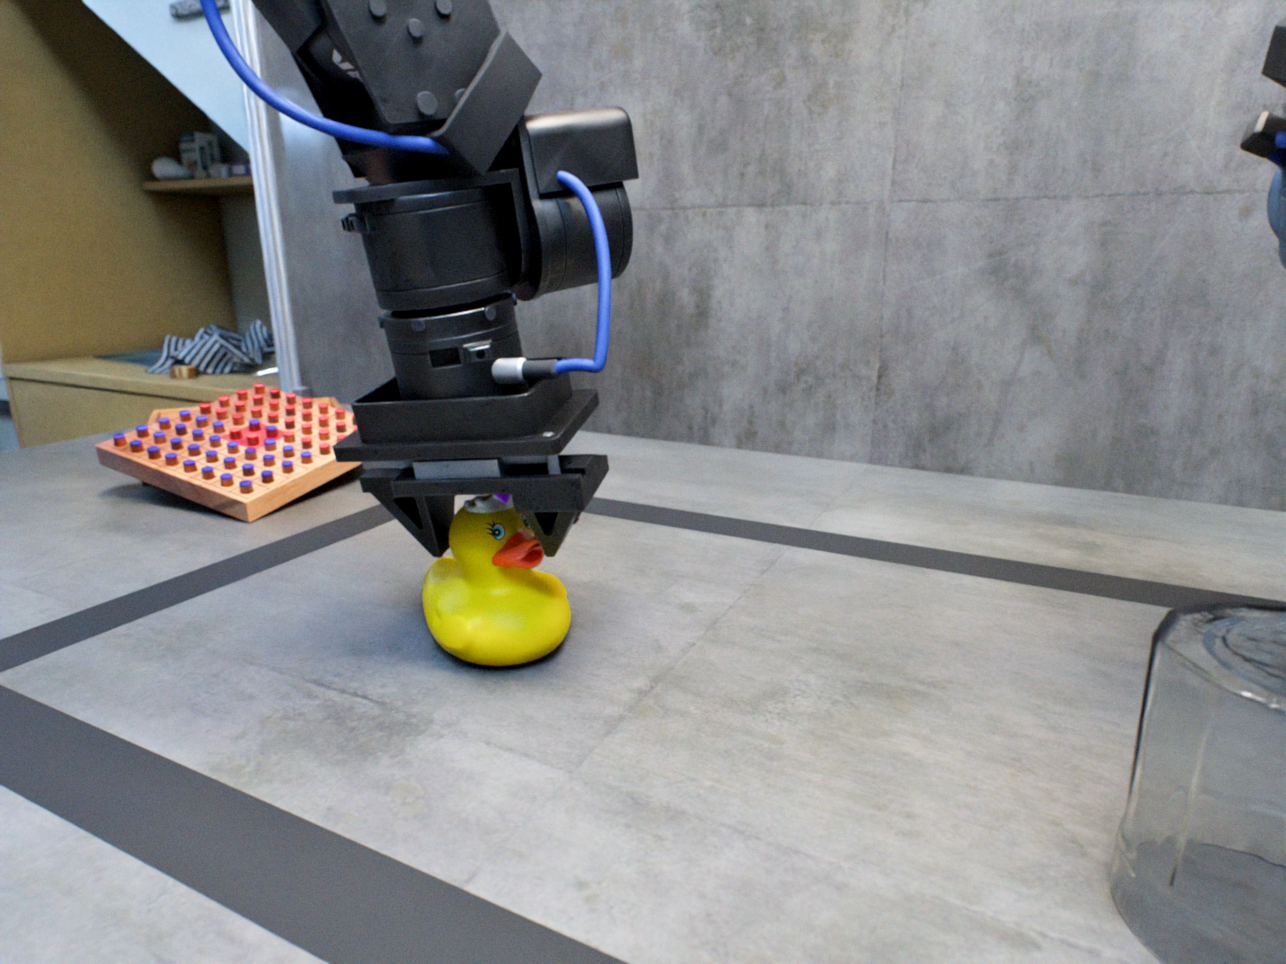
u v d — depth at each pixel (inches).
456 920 9.68
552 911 9.82
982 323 27.21
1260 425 24.36
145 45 52.32
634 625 17.28
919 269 27.72
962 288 27.24
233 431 26.79
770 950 9.27
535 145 12.82
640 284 32.77
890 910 9.83
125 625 17.36
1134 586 19.21
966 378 27.88
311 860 10.65
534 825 11.28
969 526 23.41
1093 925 9.61
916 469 29.44
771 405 31.43
